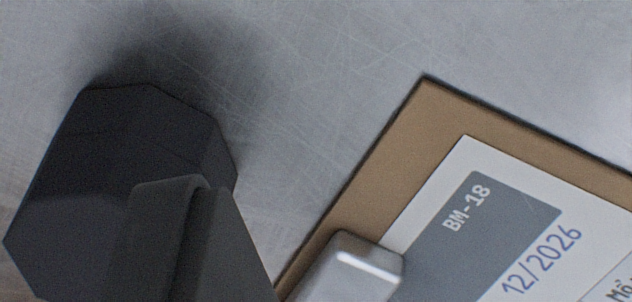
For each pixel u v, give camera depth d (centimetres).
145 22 31.6
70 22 32.1
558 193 33.0
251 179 35.3
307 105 32.7
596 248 34.3
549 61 30.2
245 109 33.3
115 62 32.9
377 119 32.7
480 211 34.0
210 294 8.2
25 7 32.0
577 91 30.8
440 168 33.1
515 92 31.1
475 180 33.2
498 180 33.0
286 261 37.7
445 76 31.2
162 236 8.3
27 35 32.7
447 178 33.3
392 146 32.9
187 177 8.8
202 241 8.3
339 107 32.6
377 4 29.9
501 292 36.4
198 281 8.0
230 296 8.6
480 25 29.8
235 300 8.7
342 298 36.2
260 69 32.1
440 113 31.7
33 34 32.6
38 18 32.2
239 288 8.9
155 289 7.9
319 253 36.7
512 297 36.5
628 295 35.5
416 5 29.7
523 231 34.3
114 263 8.2
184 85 33.0
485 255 35.3
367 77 31.7
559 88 30.8
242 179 35.3
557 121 31.6
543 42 29.8
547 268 35.3
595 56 29.9
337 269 35.2
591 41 29.6
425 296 37.2
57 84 33.9
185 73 32.7
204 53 32.1
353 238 35.4
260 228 36.8
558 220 33.7
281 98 32.7
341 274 35.3
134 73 33.0
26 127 35.3
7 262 40.3
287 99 32.7
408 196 34.2
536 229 34.2
